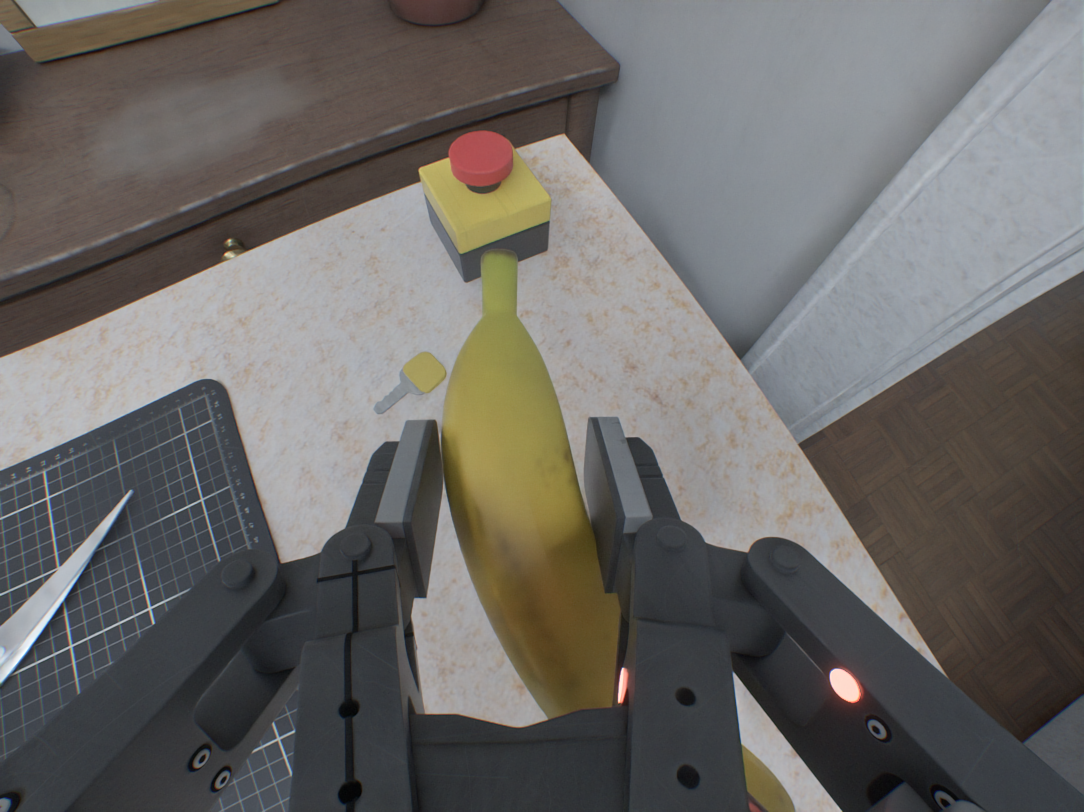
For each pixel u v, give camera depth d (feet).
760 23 1.069
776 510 0.959
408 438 0.349
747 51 1.138
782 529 0.946
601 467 0.333
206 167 1.306
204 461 0.949
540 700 0.342
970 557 3.487
